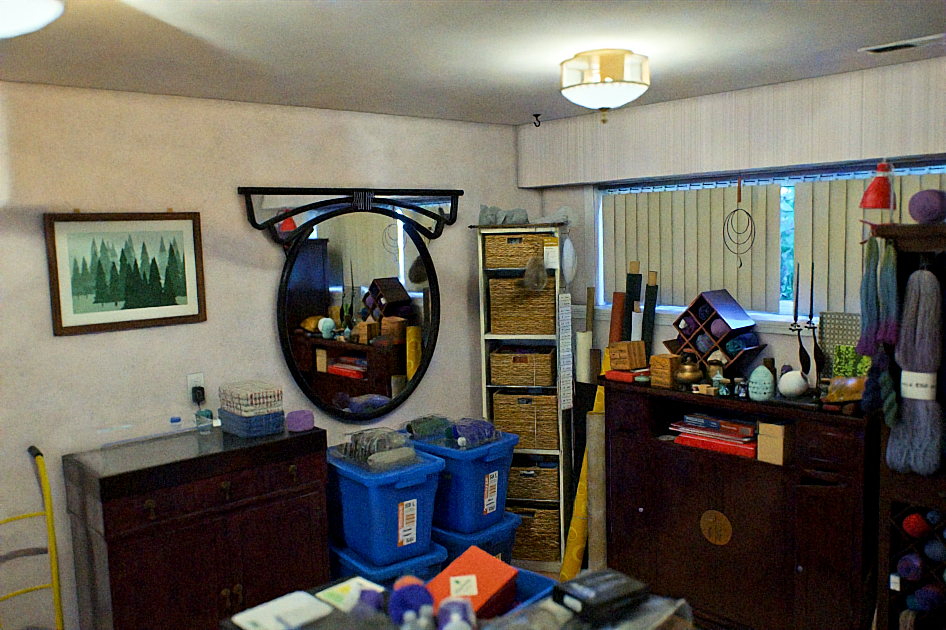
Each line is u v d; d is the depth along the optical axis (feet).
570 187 15.376
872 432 10.102
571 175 14.476
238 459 10.351
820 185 12.016
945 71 9.936
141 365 10.929
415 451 12.310
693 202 13.611
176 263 11.127
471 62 9.416
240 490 10.419
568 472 14.747
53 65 8.895
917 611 9.662
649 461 12.380
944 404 9.611
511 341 15.139
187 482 9.923
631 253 14.659
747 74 10.727
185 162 11.172
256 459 10.520
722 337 11.956
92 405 10.538
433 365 14.331
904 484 9.559
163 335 11.104
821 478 10.382
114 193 10.571
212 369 11.602
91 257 10.389
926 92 10.114
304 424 11.078
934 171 11.144
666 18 7.671
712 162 12.390
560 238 13.879
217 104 11.429
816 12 7.619
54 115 10.045
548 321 13.807
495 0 6.891
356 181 13.042
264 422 10.893
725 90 11.977
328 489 12.265
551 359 13.946
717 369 11.798
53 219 10.039
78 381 10.407
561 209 14.196
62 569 10.407
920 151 10.226
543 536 14.219
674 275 14.035
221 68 9.324
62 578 10.414
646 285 13.554
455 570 9.061
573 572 13.601
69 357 10.319
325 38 8.046
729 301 12.369
